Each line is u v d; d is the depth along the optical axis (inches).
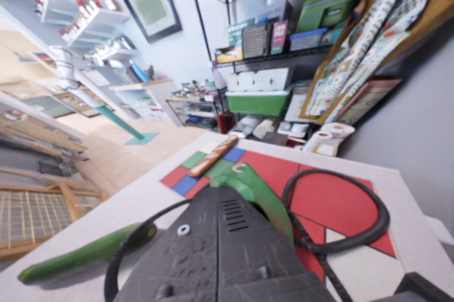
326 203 7.77
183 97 52.23
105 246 5.96
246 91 36.39
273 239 2.04
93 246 6.18
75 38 55.23
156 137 68.99
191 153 14.51
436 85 12.19
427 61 14.47
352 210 7.25
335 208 7.46
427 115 11.76
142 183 11.40
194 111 57.52
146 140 66.45
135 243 6.01
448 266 5.11
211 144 15.51
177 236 2.15
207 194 3.57
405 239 5.97
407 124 13.39
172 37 42.85
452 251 7.07
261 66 37.39
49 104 144.45
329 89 20.74
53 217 23.13
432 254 5.45
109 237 6.34
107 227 8.34
